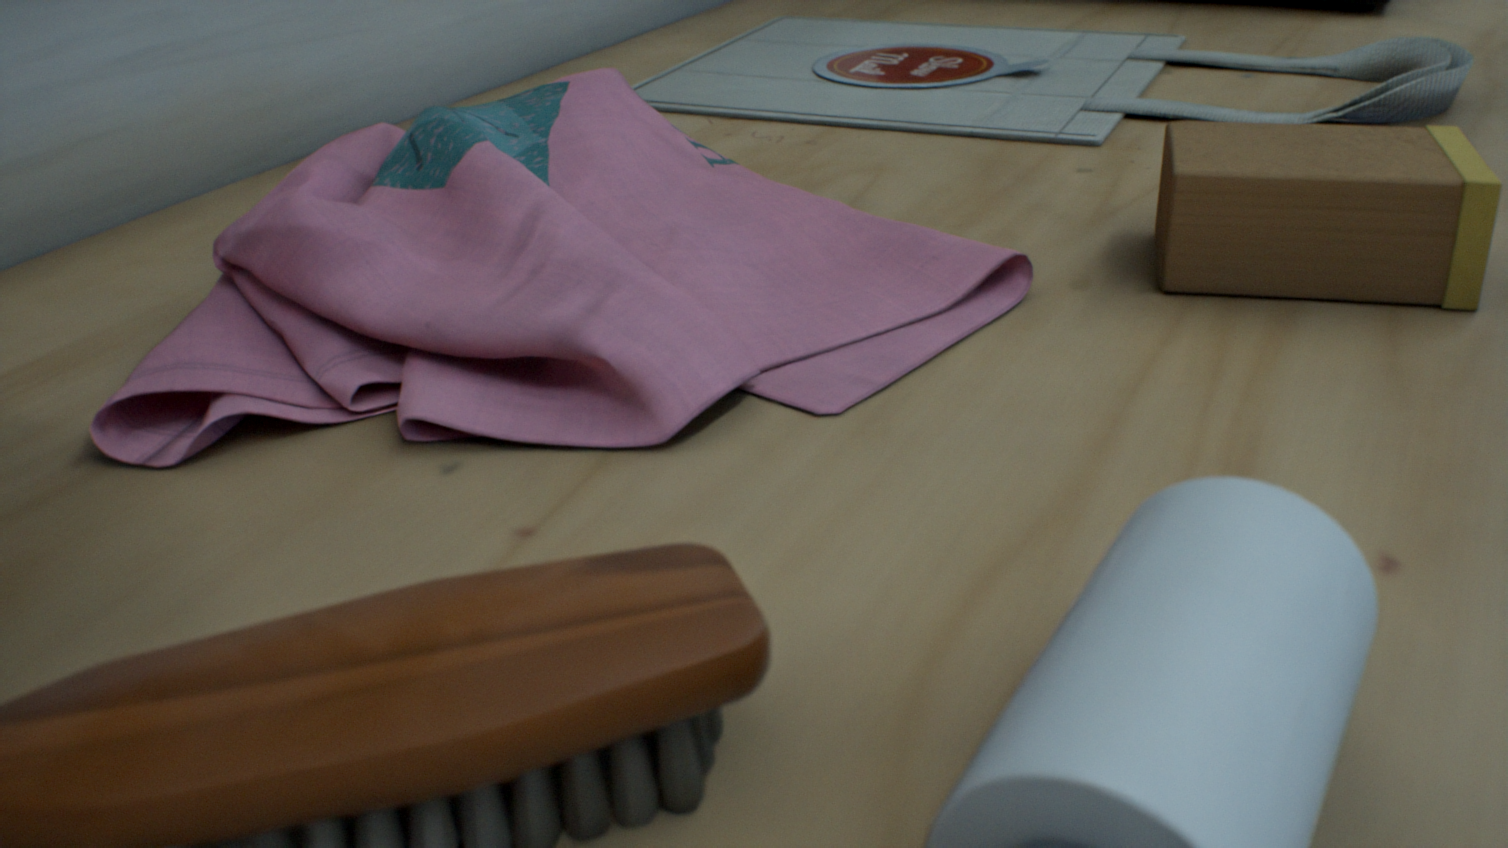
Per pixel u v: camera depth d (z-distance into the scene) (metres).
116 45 0.596
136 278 0.549
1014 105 0.741
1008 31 0.912
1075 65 0.819
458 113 0.515
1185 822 0.197
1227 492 0.274
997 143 0.689
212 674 0.255
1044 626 0.323
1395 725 0.289
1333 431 0.406
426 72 0.774
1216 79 0.791
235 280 0.478
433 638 0.263
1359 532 0.357
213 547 0.366
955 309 0.492
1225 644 0.231
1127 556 0.263
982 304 0.495
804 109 0.749
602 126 0.558
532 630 0.264
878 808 0.271
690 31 0.960
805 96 0.774
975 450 0.401
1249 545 0.257
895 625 0.325
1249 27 0.915
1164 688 0.220
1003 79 0.794
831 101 0.762
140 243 0.586
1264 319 0.481
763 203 0.557
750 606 0.270
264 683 0.252
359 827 0.250
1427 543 0.351
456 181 0.479
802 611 0.331
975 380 0.444
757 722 0.295
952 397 0.433
